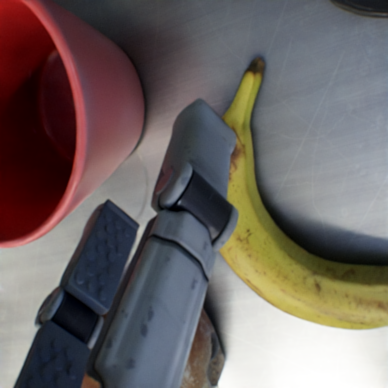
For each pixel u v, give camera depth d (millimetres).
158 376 62
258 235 217
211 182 89
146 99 247
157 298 67
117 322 63
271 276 217
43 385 93
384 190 218
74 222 286
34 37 226
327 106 216
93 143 163
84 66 157
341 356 248
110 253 128
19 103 248
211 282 263
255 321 260
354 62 207
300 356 257
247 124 220
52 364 99
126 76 211
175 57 235
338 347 247
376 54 203
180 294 70
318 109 218
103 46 192
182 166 82
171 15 230
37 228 173
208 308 269
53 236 294
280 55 217
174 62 236
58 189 232
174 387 65
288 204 235
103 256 126
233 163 216
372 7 192
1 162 229
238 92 217
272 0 212
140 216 268
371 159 216
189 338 70
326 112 217
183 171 80
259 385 271
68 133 259
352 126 215
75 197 166
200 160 91
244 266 221
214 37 226
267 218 224
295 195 233
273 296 220
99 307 117
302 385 261
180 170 81
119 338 62
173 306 69
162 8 231
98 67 172
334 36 207
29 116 255
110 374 59
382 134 211
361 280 211
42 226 171
